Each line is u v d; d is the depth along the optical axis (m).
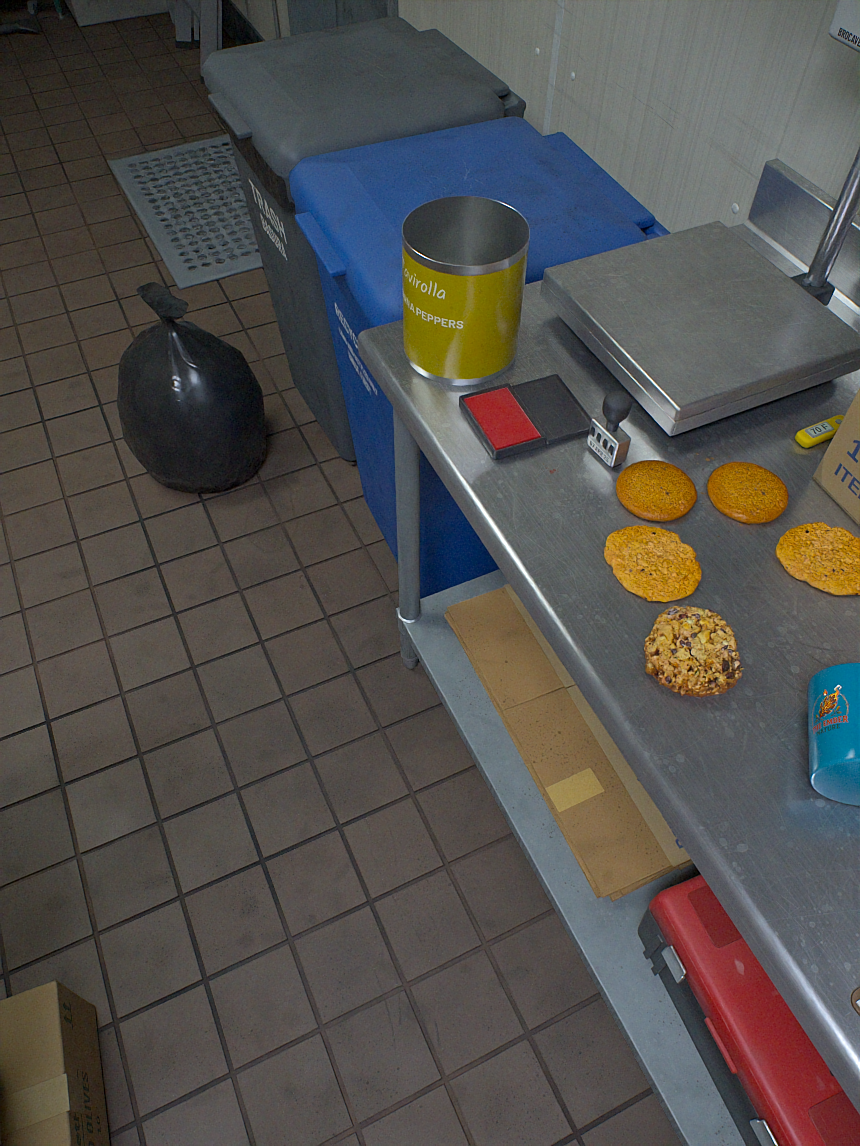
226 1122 1.361
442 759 1.742
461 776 1.720
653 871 1.372
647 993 1.296
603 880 1.363
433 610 1.724
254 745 1.759
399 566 1.580
